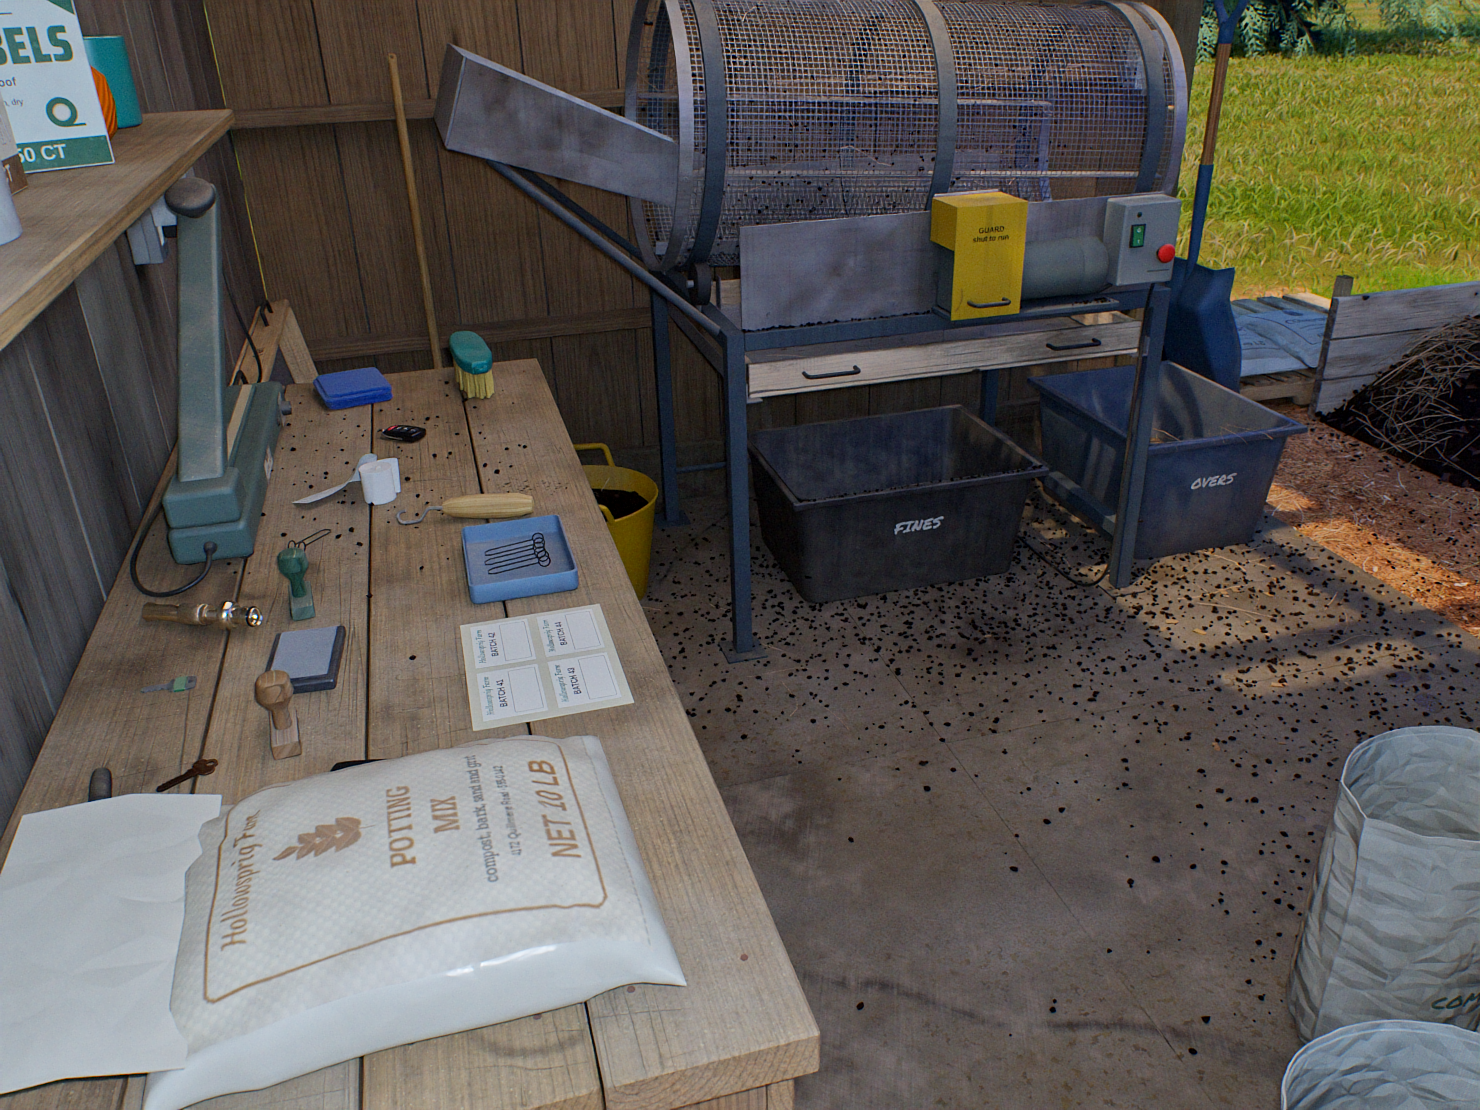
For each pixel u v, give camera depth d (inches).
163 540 56.85
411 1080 28.49
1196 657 108.44
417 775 33.76
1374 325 158.24
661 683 44.11
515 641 47.01
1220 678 105.17
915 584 121.69
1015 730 98.95
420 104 115.57
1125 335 108.22
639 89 113.12
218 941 28.69
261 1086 27.37
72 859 32.08
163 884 31.59
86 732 42.28
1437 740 66.71
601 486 125.58
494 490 61.24
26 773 41.74
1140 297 105.93
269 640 47.88
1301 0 698.48
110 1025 27.14
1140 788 91.55
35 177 37.36
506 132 91.30
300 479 63.41
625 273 131.91
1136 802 90.05
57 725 42.74
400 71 116.95
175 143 44.54
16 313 22.67
